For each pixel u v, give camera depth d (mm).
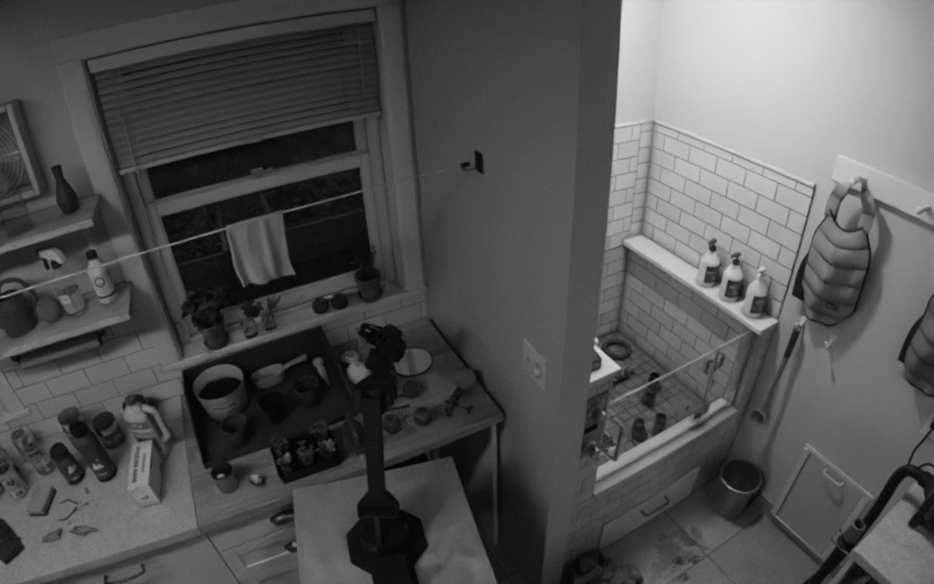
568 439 1579
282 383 1920
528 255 1394
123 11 1245
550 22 1033
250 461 1615
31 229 1236
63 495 1440
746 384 2188
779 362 2099
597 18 966
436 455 2730
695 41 2025
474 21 1292
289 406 1821
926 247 1427
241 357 1888
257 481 1518
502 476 2060
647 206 2578
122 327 1641
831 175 1677
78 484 1484
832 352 1849
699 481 2466
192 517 1422
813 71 1615
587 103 1049
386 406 1286
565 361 1391
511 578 2170
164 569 1451
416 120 1823
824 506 1991
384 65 1691
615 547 2274
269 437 1698
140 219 1601
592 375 1583
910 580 1151
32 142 1265
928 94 1290
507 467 1979
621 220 2558
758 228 2022
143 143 1457
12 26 1104
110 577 1361
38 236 1208
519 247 1425
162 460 1587
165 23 1306
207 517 1427
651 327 2677
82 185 1395
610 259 2648
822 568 1520
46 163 1312
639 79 2234
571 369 1420
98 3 1200
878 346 1663
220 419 1749
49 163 1316
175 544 1419
